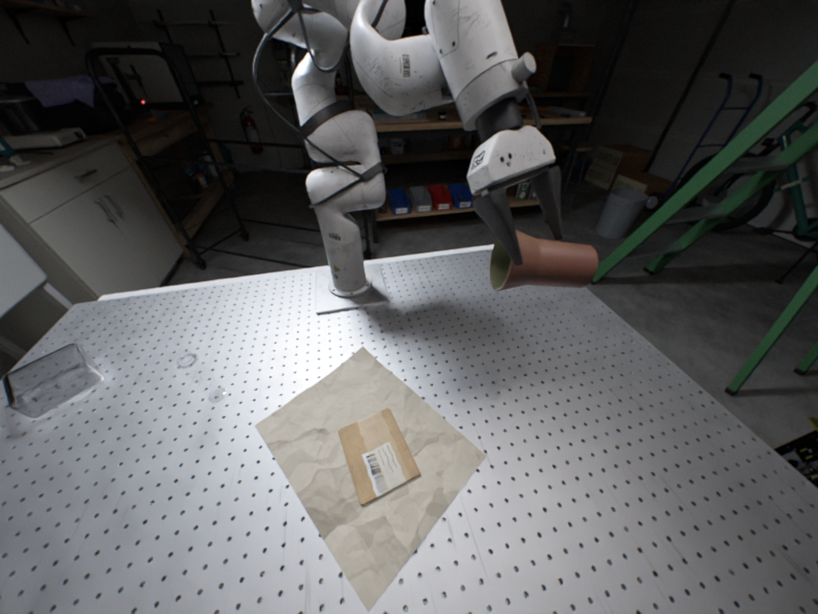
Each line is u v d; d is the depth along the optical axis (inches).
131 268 63.41
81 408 20.99
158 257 73.05
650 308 71.37
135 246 65.66
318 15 19.23
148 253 69.61
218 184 117.13
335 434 19.56
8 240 40.34
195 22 114.18
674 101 124.44
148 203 72.43
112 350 25.25
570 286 14.99
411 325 27.66
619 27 143.73
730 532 15.39
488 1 10.51
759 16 95.54
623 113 147.35
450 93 13.97
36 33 71.70
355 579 14.06
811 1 84.52
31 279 42.83
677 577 14.05
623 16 140.88
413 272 34.53
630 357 24.65
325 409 20.96
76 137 58.50
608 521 15.84
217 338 26.37
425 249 93.55
